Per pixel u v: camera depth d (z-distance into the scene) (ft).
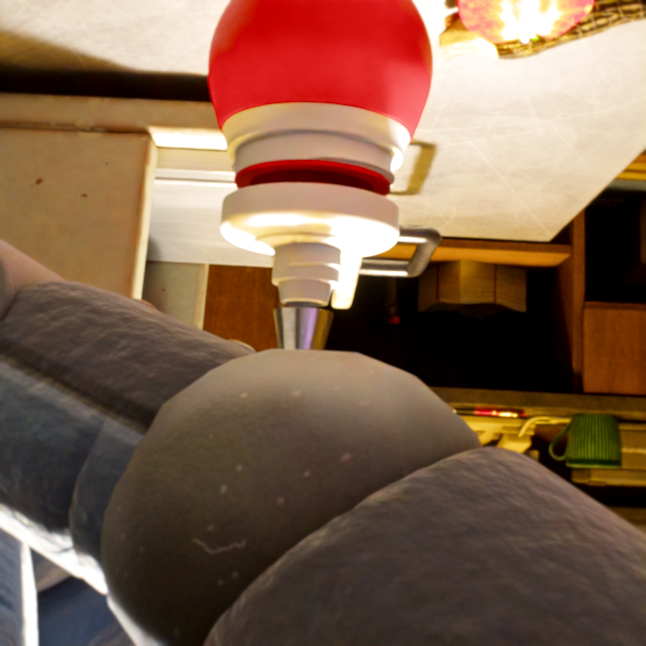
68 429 0.183
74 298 0.211
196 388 0.180
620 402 5.203
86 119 1.397
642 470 5.634
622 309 5.421
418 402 0.177
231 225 1.002
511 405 5.201
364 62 0.981
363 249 1.055
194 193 1.541
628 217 6.595
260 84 0.990
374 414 0.168
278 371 0.177
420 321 7.133
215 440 0.167
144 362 0.191
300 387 0.172
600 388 5.239
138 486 0.168
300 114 0.980
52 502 0.183
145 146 1.387
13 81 1.471
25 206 1.362
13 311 0.208
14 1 1.206
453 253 5.717
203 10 1.204
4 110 1.401
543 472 0.169
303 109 0.979
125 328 0.200
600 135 1.560
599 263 7.247
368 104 0.987
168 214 1.682
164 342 0.196
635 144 1.592
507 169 1.761
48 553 0.193
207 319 5.344
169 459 0.169
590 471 5.663
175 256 2.028
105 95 1.508
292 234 0.989
